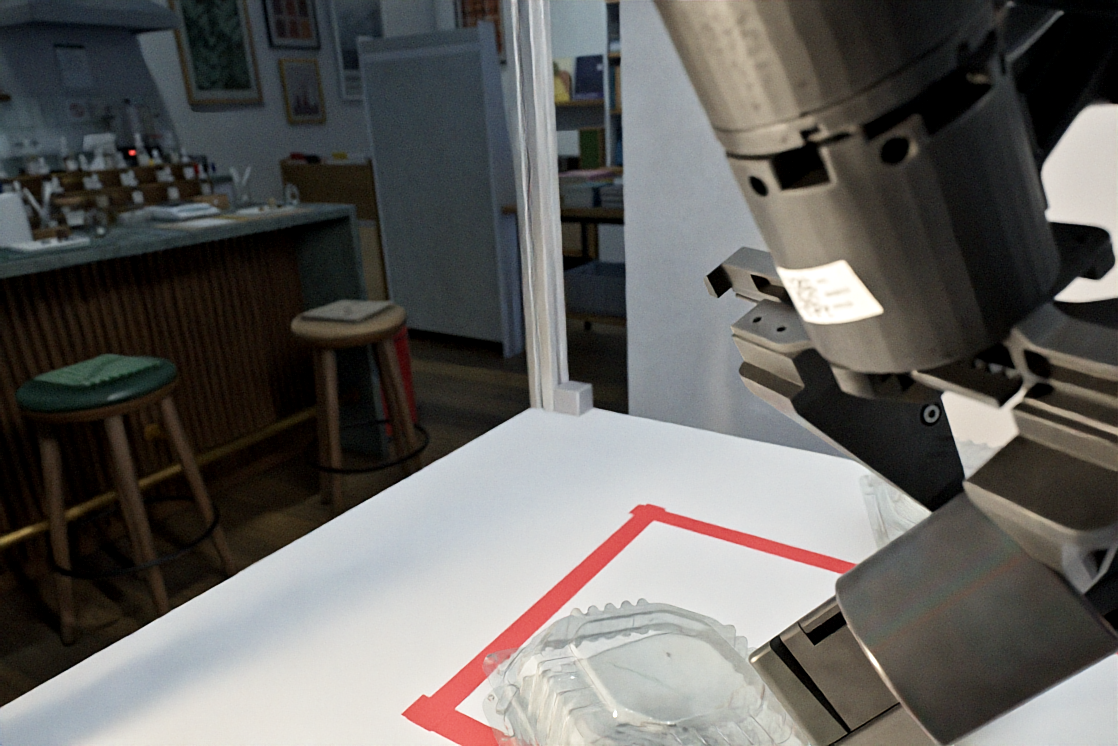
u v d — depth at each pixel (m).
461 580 0.693
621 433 0.979
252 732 0.537
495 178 3.671
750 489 0.824
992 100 0.148
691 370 1.630
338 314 2.245
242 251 2.609
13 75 3.911
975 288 0.162
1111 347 0.156
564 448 0.946
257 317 2.688
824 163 0.162
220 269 2.551
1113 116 0.766
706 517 0.774
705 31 0.146
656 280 1.613
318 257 2.725
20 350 2.116
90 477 2.305
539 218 0.973
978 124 0.148
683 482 0.847
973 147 0.149
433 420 3.199
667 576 0.683
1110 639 0.196
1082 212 0.802
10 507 2.152
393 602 0.668
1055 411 0.167
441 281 4.048
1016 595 0.203
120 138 4.124
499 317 3.897
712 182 1.482
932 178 0.150
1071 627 0.197
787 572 0.680
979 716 0.207
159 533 2.439
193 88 4.635
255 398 2.728
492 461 0.922
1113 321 0.169
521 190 0.976
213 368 2.580
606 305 3.744
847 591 0.236
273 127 5.130
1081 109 0.177
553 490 0.845
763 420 1.571
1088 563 0.213
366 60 3.880
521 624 0.630
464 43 3.523
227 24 4.754
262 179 5.116
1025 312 0.168
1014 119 0.155
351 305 2.343
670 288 1.600
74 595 2.145
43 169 2.373
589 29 5.468
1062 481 0.162
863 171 0.150
